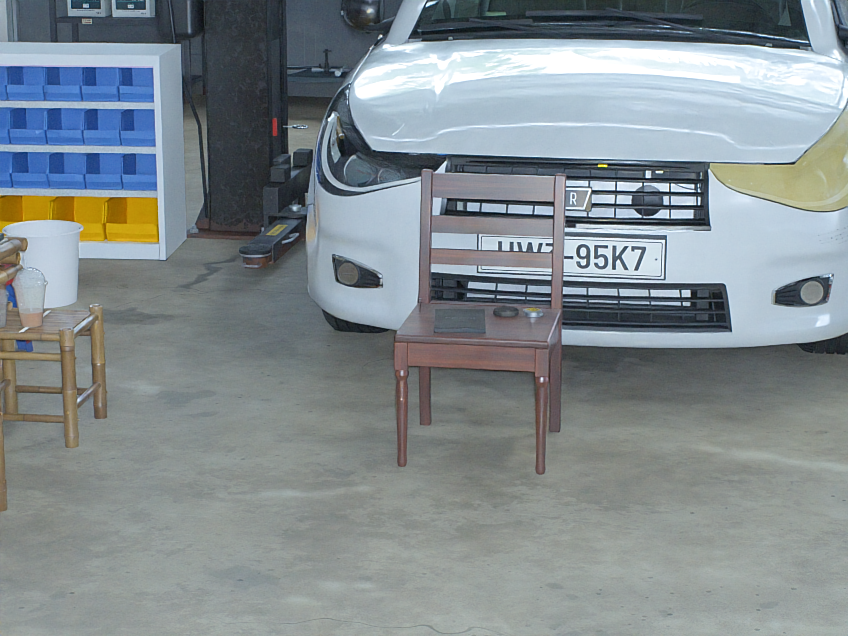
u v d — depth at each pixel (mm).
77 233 6648
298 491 4805
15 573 4272
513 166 5434
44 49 7354
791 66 5989
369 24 6695
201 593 4163
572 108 5579
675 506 4704
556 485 4852
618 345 5446
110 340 6218
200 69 11976
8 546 4433
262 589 4185
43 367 5905
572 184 5533
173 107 7438
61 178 7339
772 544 4455
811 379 5793
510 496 4772
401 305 5552
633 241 5297
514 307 5124
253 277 7095
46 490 4808
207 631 3966
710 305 5979
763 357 6033
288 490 4812
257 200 7776
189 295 6820
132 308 6633
